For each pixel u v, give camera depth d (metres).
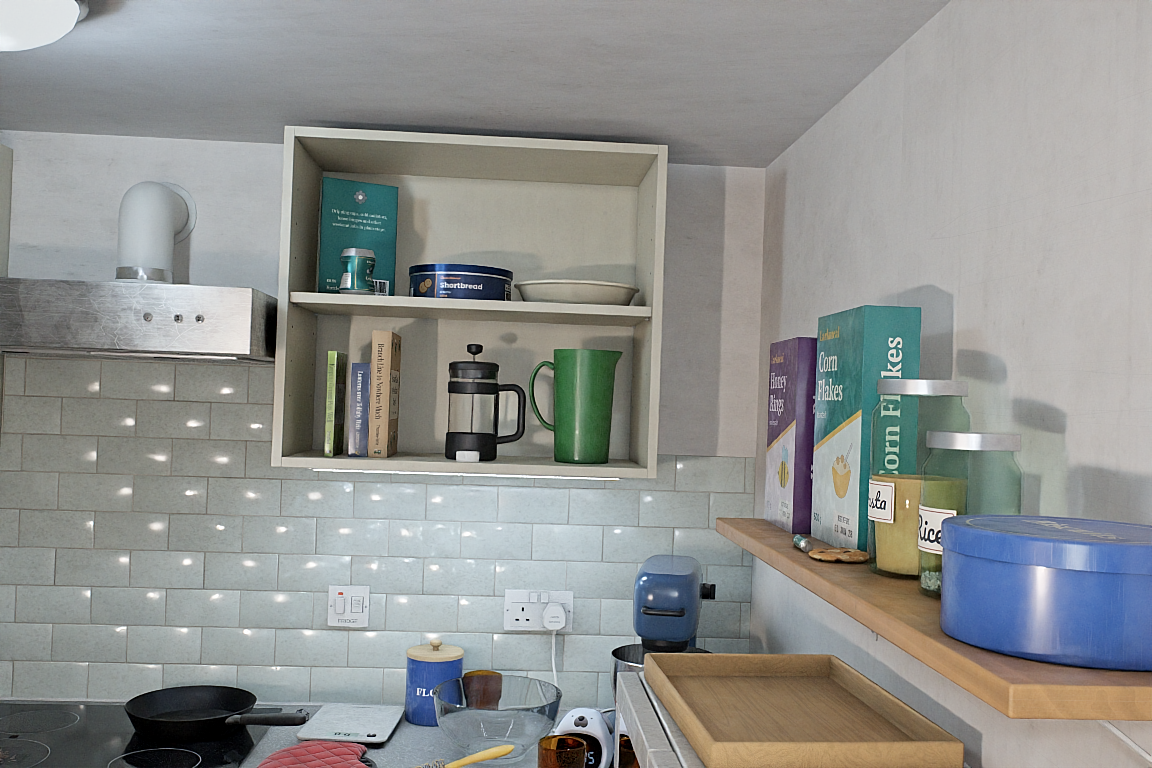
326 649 2.244
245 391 2.239
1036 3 1.120
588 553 2.282
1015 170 1.154
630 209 2.278
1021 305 1.129
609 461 2.169
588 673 2.279
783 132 2.013
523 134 2.099
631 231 2.277
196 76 1.787
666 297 2.302
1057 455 1.044
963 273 1.278
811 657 1.530
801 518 1.431
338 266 2.095
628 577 2.287
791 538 1.378
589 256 2.271
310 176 2.102
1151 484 0.890
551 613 2.238
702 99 1.816
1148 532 0.799
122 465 2.222
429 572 2.260
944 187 1.344
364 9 1.448
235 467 2.237
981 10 1.254
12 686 2.204
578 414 2.045
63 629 2.210
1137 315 0.919
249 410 2.240
